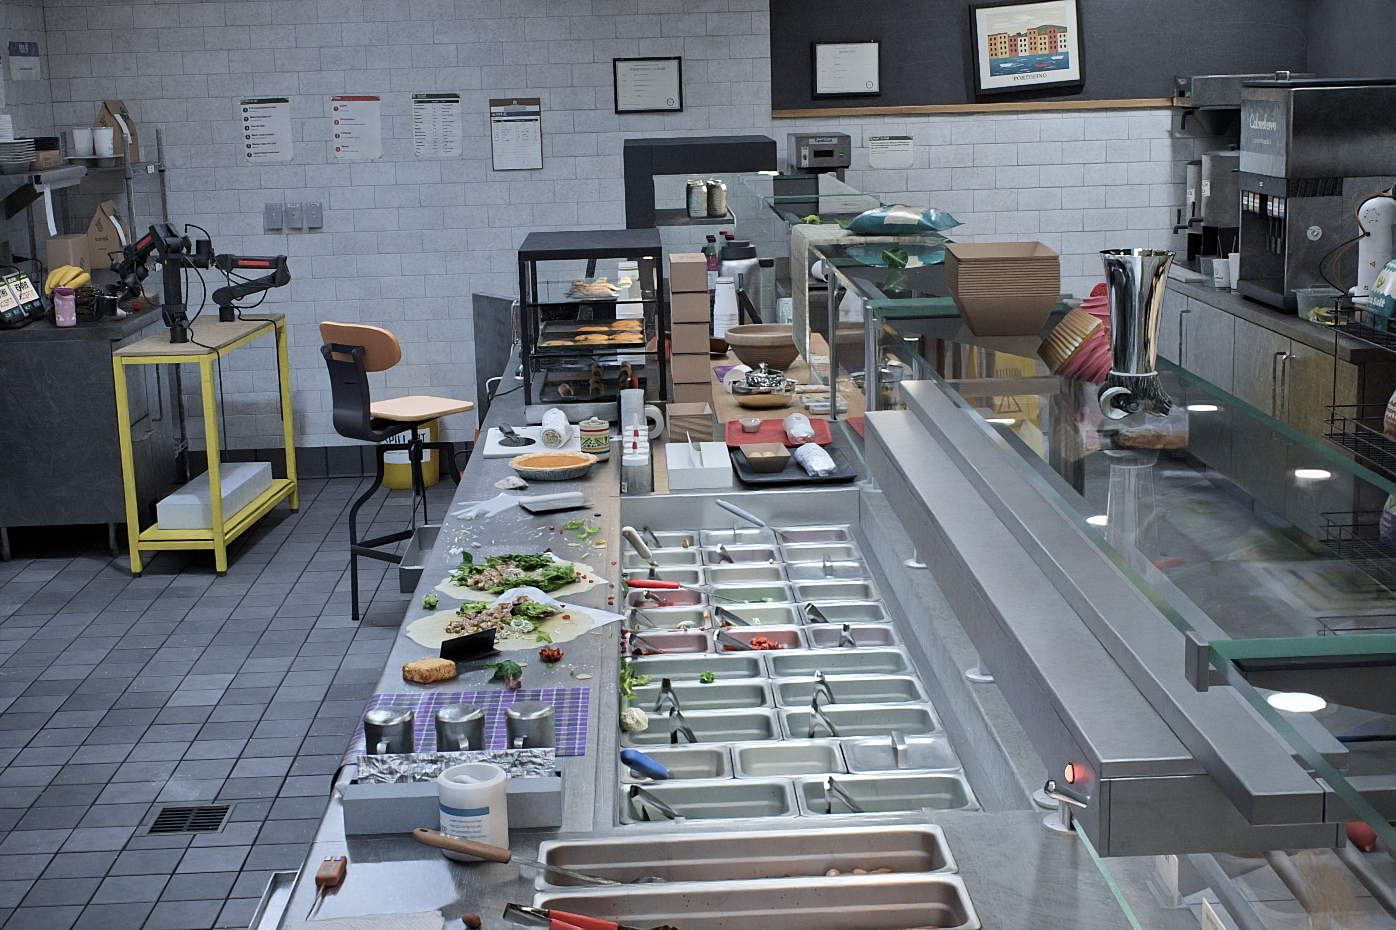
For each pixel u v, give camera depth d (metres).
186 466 9.009
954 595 1.693
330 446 9.070
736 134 8.866
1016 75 8.835
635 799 2.789
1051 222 8.997
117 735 5.600
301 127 8.789
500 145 8.828
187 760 5.384
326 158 8.820
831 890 2.397
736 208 8.931
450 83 8.775
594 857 2.550
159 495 8.829
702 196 7.257
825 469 4.698
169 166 8.801
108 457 7.567
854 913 2.400
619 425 5.426
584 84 8.797
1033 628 1.431
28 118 8.376
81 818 4.982
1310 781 1.063
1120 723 1.223
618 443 5.261
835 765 3.074
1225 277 7.998
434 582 3.881
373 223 8.884
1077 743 1.225
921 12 8.790
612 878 2.552
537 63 8.772
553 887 2.408
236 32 8.697
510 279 8.957
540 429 5.428
